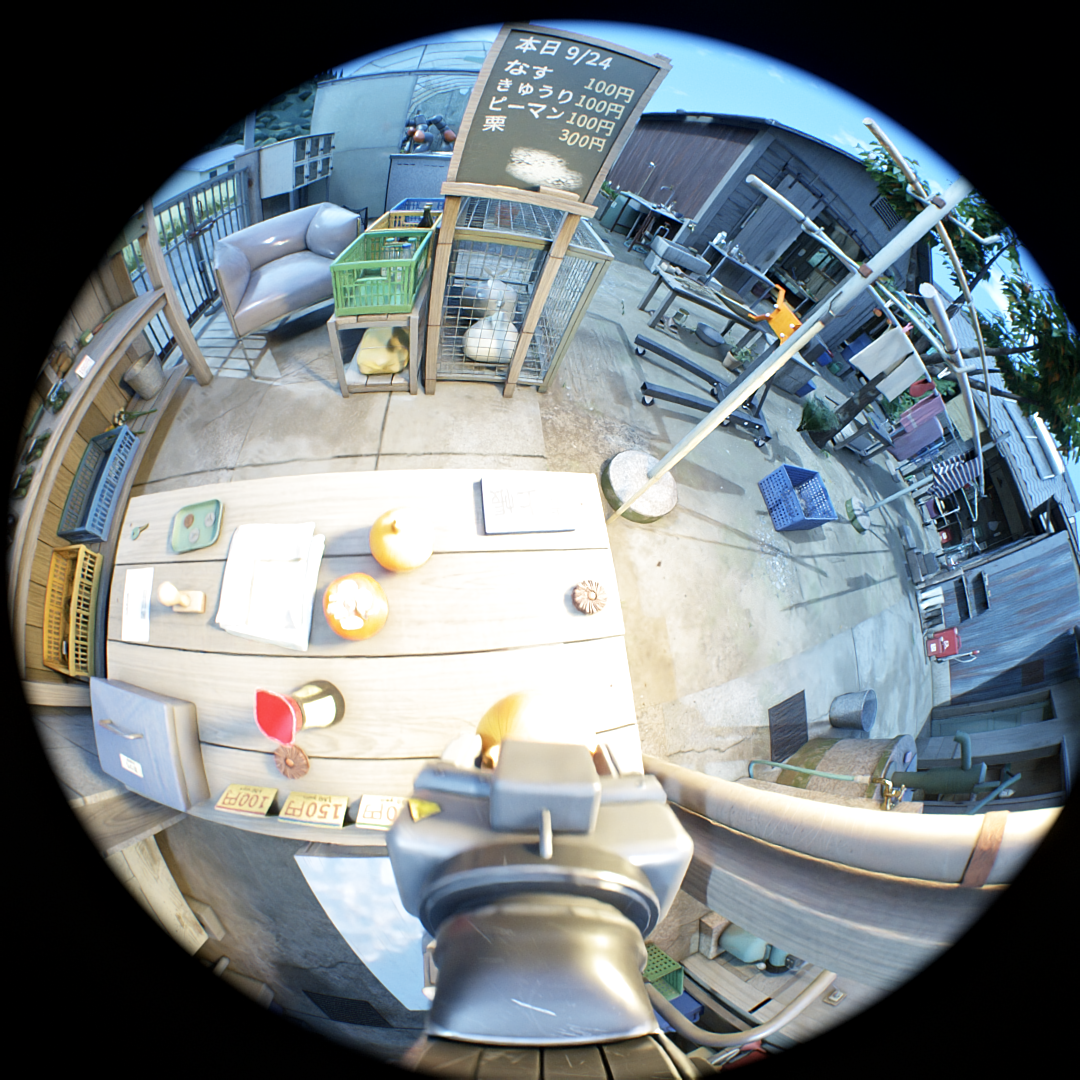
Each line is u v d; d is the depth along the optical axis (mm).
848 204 1329
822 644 1654
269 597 313
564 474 526
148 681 193
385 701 341
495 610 424
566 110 244
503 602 431
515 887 51
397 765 317
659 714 1192
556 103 219
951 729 1878
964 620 2096
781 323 1256
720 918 809
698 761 1172
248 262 607
